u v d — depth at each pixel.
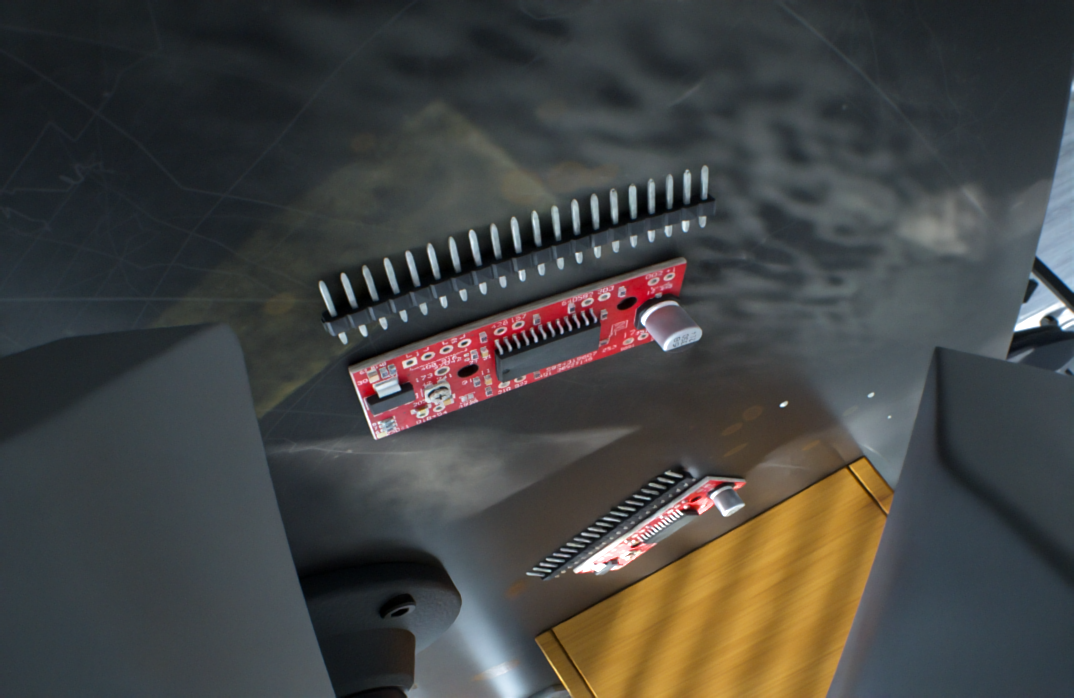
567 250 0.104
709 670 0.276
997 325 0.214
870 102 0.102
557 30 0.072
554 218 0.100
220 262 0.082
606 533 0.220
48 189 0.062
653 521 0.230
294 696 0.065
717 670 0.275
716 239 0.121
